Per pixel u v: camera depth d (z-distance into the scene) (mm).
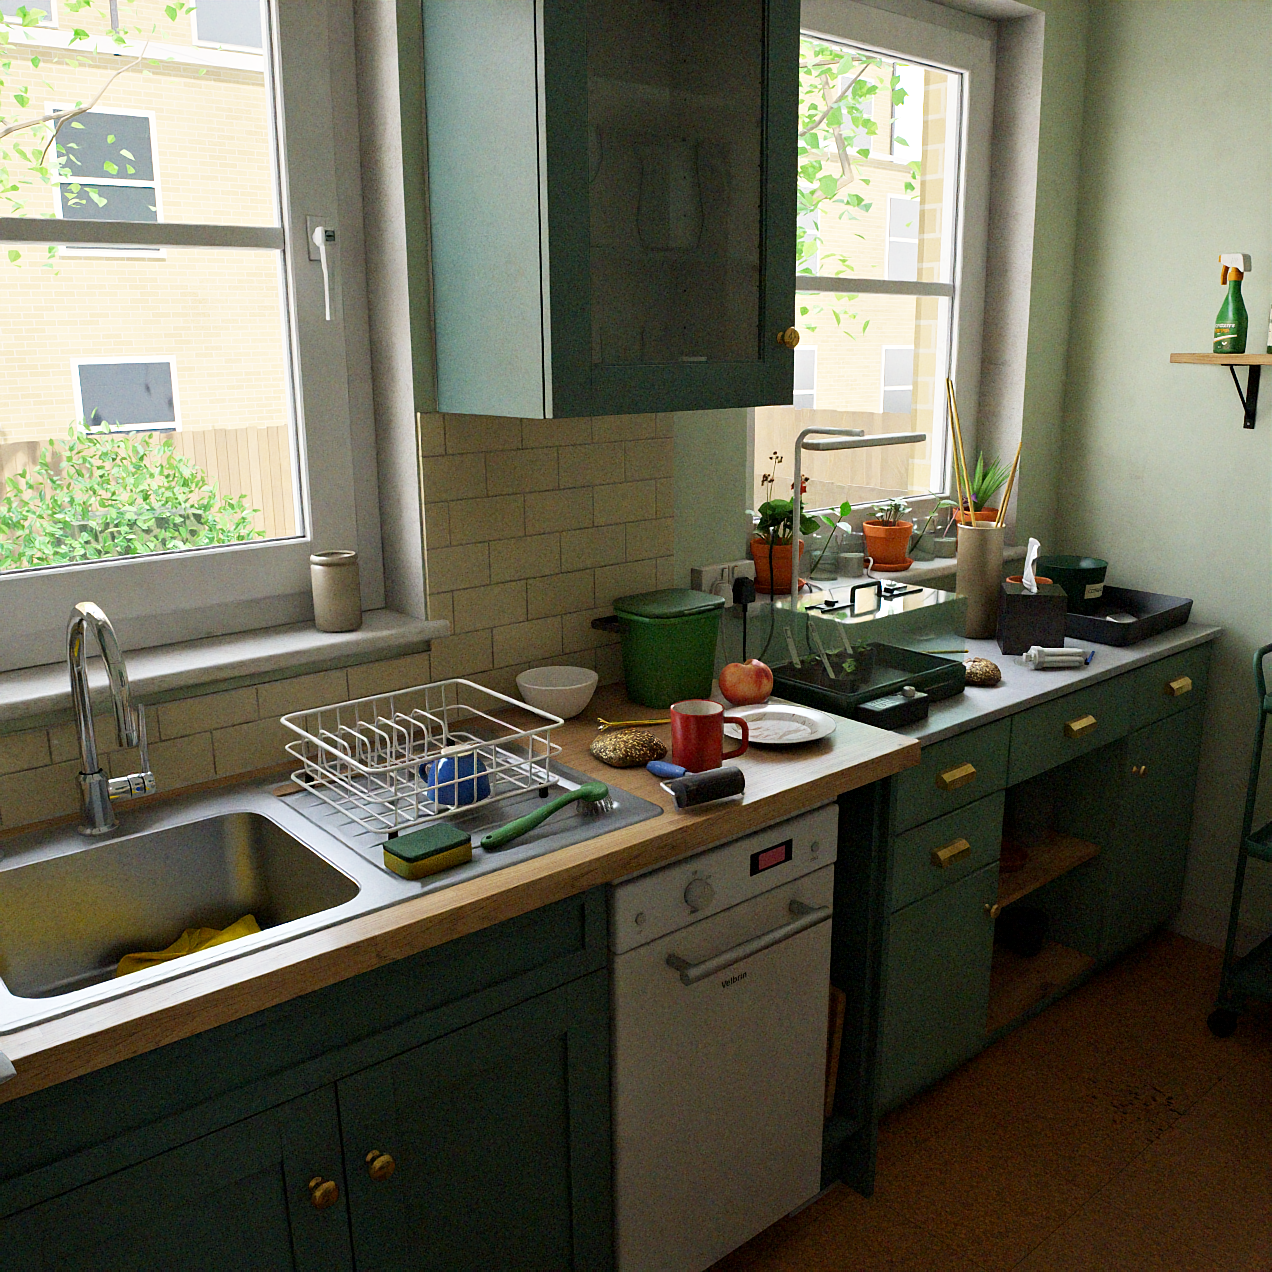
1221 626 2854
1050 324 2969
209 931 1607
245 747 1761
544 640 2092
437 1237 1469
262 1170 1284
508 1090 1501
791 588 2442
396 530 1958
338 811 1617
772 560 2475
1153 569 2966
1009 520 3041
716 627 2074
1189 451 2843
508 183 1620
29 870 1448
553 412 1633
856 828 1964
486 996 1438
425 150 1768
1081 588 2868
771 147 1805
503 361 1700
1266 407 2685
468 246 1720
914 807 2102
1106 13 2805
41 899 1461
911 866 2132
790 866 1756
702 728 1709
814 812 1778
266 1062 1263
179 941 1567
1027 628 2548
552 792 1684
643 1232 1703
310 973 1226
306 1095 1295
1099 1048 2564
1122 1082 2441
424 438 1861
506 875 1414
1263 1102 2360
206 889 1602
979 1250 1987
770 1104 1845
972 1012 2381
